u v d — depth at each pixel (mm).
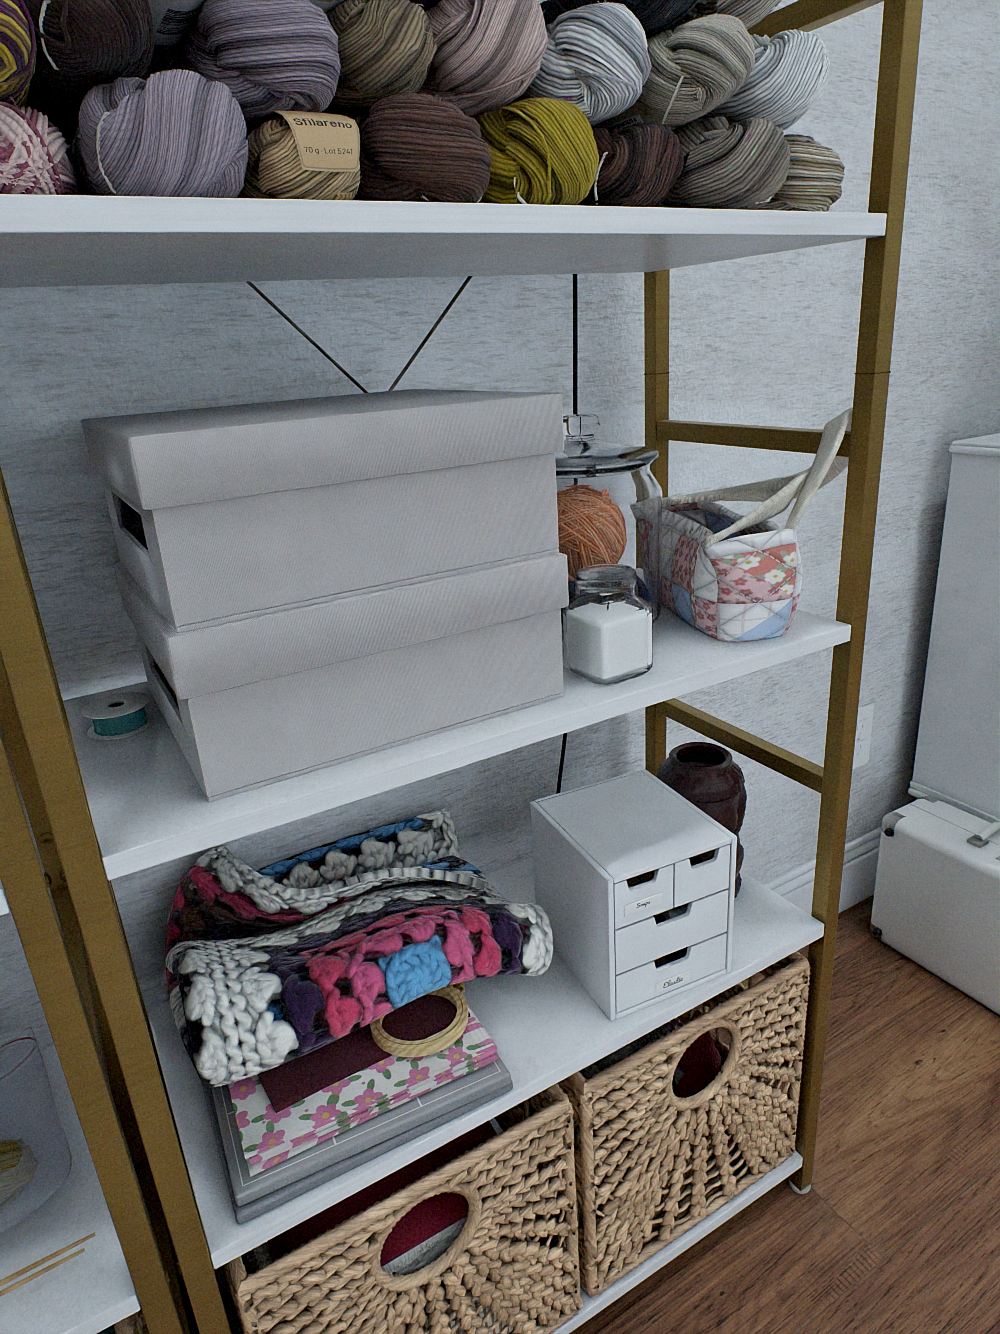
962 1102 1147
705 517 904
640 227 549
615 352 976
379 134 486
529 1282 807
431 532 565
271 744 547
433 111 480
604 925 756
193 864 856
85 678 781
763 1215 1018
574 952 834
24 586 425
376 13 465
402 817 1004
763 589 723
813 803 1422
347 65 485
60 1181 664
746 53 556
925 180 1154
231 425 483
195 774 564
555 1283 830
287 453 497
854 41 1028
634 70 542
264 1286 634
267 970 724
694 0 562
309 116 458
